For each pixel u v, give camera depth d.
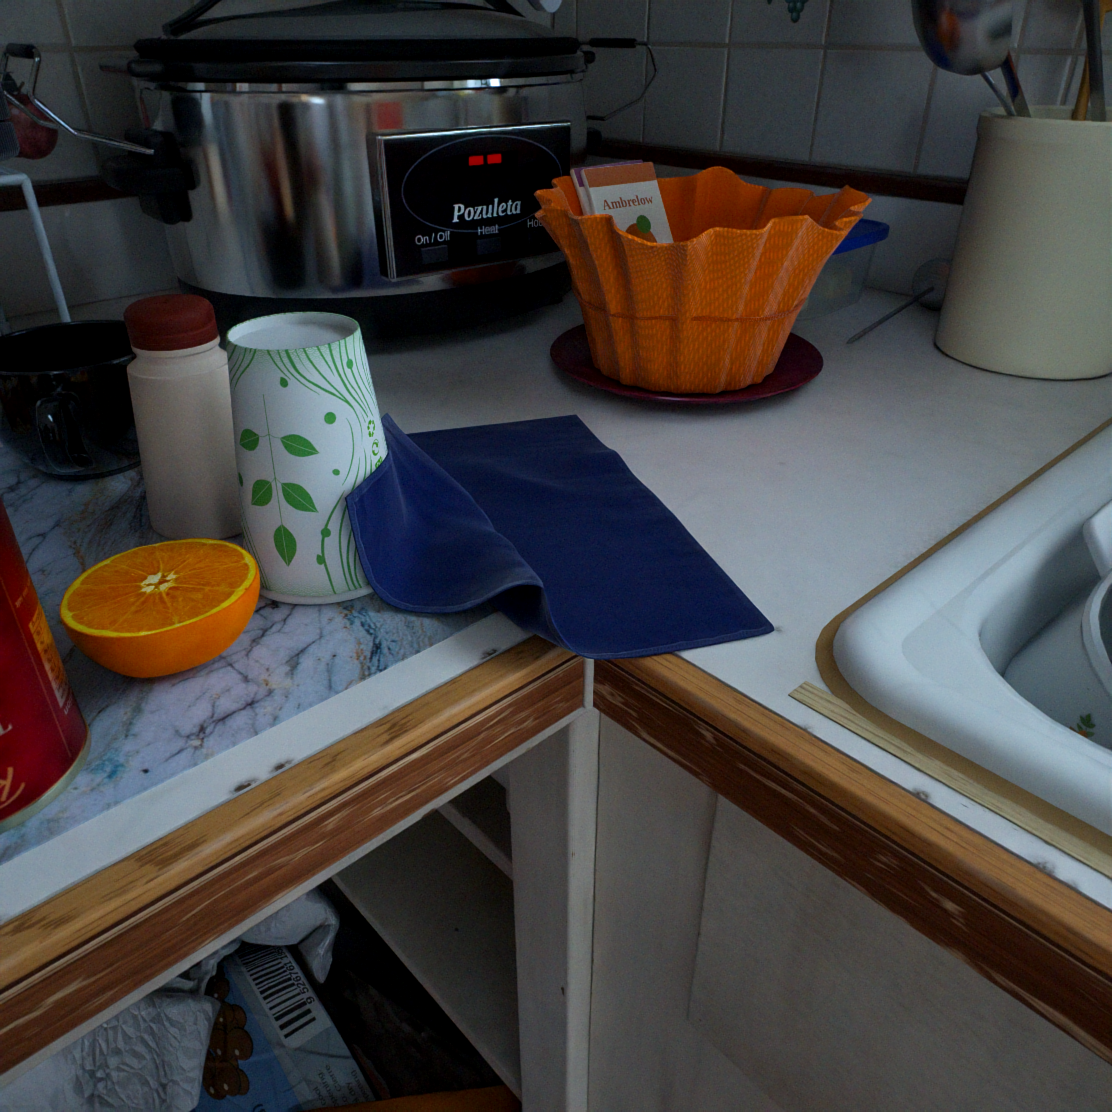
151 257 0.819
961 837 0.274
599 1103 0.611
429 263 0.624
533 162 0.643
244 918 0.292
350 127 0.574
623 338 0.576
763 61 0.867
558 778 0.454
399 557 0.396
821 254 0.537
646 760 0.422
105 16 0.740
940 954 0.322
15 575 0.263
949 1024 0.331
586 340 0.673
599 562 0.412
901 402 0.591
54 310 0.779
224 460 0.416
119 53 0.757
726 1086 0.475
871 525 0.446
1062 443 0.533
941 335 0.676
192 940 0.280
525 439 0.534
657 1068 0.527
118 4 0.743
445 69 0.585
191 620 0.316
